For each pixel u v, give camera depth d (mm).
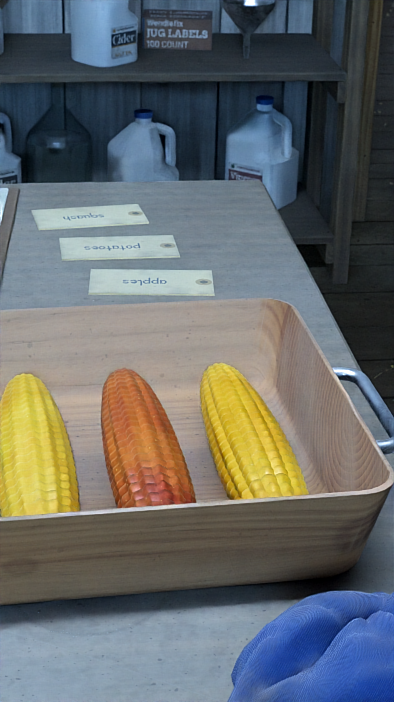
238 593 666
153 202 1195
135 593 660
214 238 1117
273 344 855
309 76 2893
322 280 3138
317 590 670
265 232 1133
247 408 752
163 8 3217
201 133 3364
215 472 764
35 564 634
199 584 661
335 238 3068
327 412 756
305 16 3268
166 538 638
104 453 745
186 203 1195
